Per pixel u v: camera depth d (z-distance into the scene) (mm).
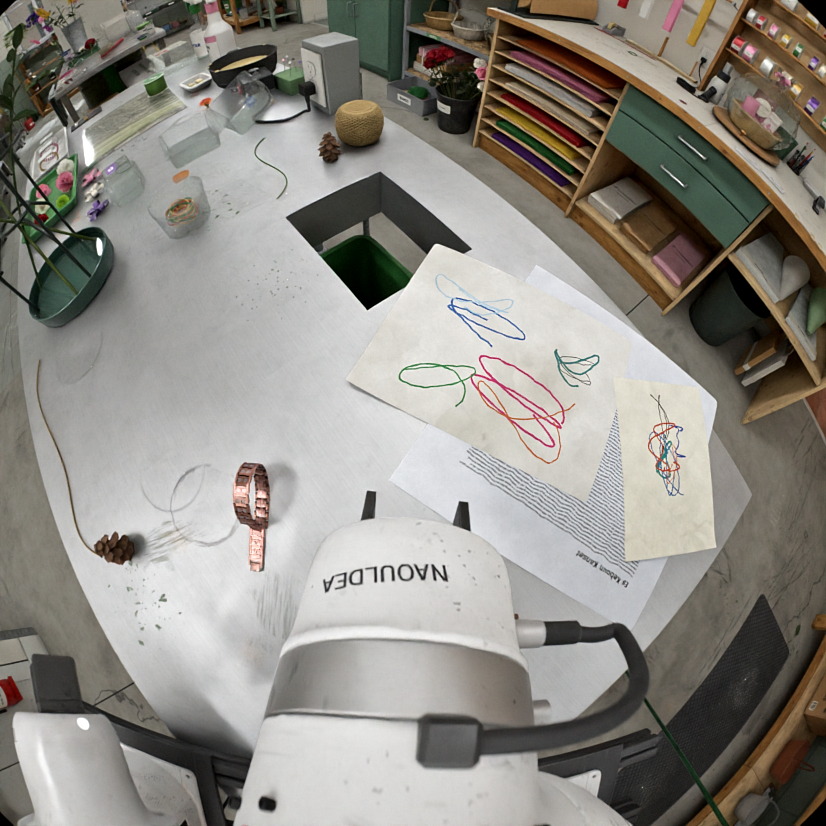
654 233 1459
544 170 1566
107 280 430
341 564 116
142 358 395
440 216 468
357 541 123
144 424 371
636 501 364
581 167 1385
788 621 1067
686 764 322
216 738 272
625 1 781
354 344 406
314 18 2639
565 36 880
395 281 797
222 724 279
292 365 397
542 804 55
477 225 465
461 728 54
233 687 294
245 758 264
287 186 482
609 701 1024
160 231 457
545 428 384
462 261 444
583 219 1597
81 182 515
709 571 1171
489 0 1368
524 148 1619
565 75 1093
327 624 94
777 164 717
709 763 852
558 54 1054
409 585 105
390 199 529
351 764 52
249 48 570
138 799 65
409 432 380
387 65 1909
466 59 1757
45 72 2048
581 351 414
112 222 468
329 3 1674
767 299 969
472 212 473
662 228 1479
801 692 785
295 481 362
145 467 357
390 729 59
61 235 466
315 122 539
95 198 493
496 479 368
